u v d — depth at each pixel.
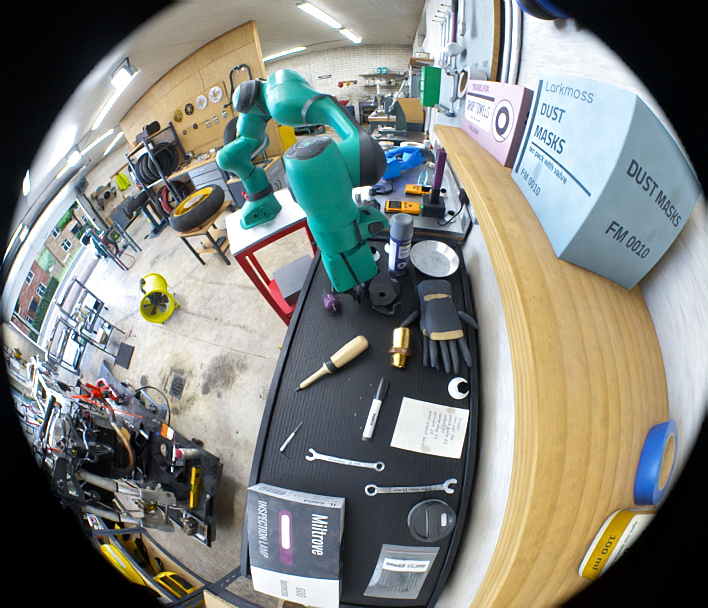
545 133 0.091
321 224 0.295
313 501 0.272
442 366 0.435
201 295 1.717
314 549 0.204
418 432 0.363
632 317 0.073
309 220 0.304
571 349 0.072
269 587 0.128
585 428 0.051
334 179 0.242
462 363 0.434
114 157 2.183
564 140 0.071
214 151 1.909
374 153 0.289
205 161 1.724
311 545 0.209
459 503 0.273
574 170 0.072
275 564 0.173
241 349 1.405
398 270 0.553
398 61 2.772
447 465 0.324
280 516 0.241
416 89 1.432
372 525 0.268
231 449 1.025
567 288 0.091
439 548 0.220
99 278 2.413
